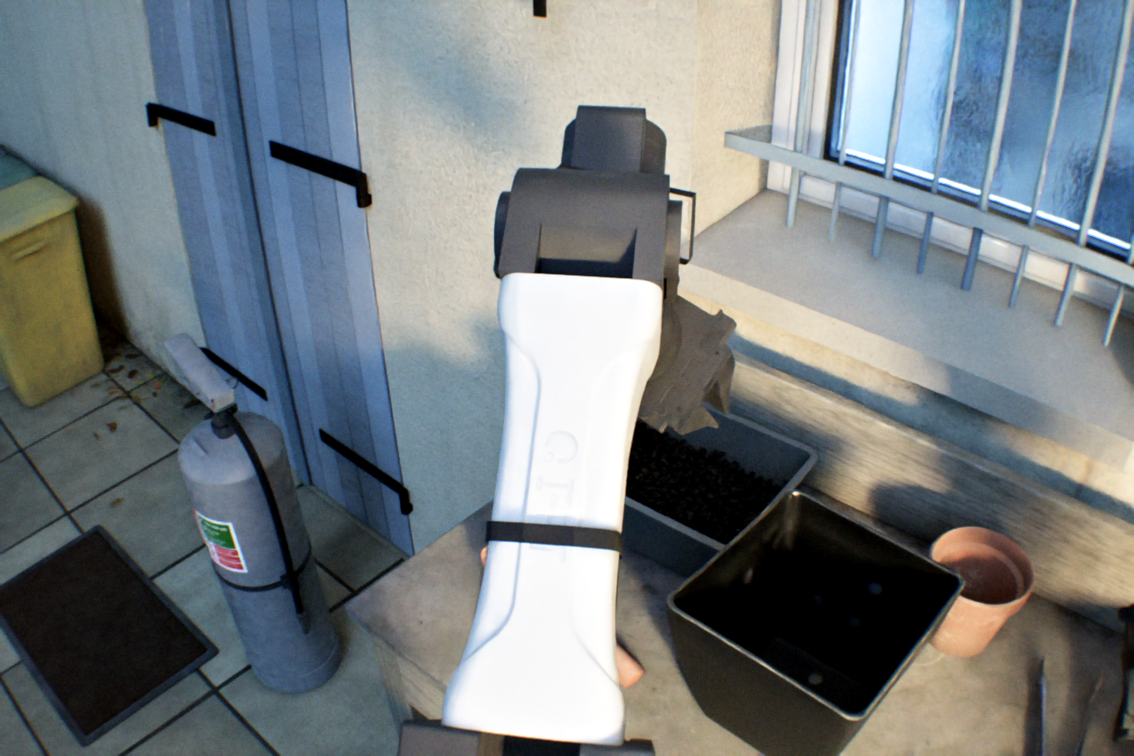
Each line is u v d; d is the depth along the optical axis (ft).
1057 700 2.550
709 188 3.717
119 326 9.671
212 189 6.473
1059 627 2.811
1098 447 2.694
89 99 7.595
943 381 3.026
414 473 6.175
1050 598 2.911
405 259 5.124
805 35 3.211
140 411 8.508
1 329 7.866
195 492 4.799
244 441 4.651
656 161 1.548
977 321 3.177
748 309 3.483
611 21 3.460
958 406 3.187
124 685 5.686
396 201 4.940
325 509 7.384
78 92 7.745
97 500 7.376
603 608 1.043
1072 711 2.505
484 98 4.129
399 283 5.271
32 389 8.414
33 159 9.769
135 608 6.312
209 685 5.805
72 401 8.630
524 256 1.201
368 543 7.061
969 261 3.176
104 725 5.392
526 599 1.040
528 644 1.021
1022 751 2.403
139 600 6.383
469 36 4.008
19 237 7.641
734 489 3.290
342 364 6.205
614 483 1.098
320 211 5.539
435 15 4.089
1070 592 2.841
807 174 3.993
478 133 4.263
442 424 5.638
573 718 0.986
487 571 1.071
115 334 9.717
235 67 5.496
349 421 6.517
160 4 5.892
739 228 3.794
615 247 1.213
